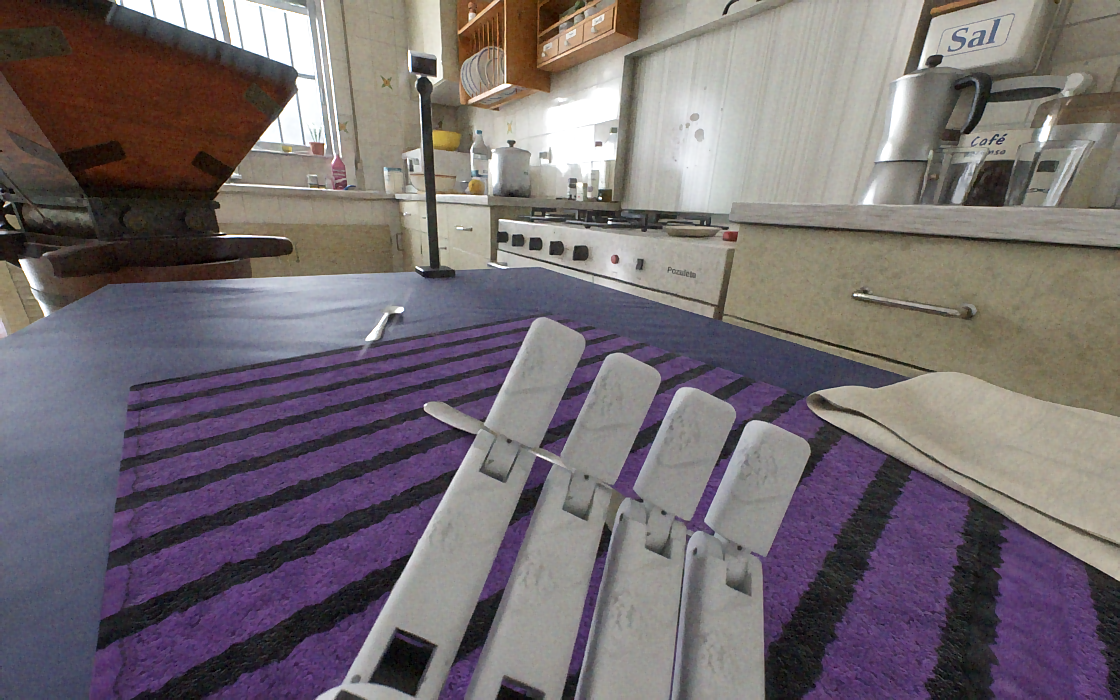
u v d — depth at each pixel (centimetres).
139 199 90.4
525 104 221.2
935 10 76.2
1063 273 38.0
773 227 59.6
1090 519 18.3
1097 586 16.3
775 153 111.1
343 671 12.1
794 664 12.9
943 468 22.1
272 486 19.5
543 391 9.3
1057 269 38.2
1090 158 62.4
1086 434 26.5
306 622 13.4
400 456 22.3
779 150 110.1
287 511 18.0
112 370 31.7
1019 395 30.2
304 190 215.4
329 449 22.6
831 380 36.6
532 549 8.3
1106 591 16.1
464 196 151.7
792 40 103.5
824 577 16.1
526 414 9.3
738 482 9.7
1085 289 37.0
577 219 124.3
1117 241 34.5
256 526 17.2
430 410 26.8
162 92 82.4
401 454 22.4
